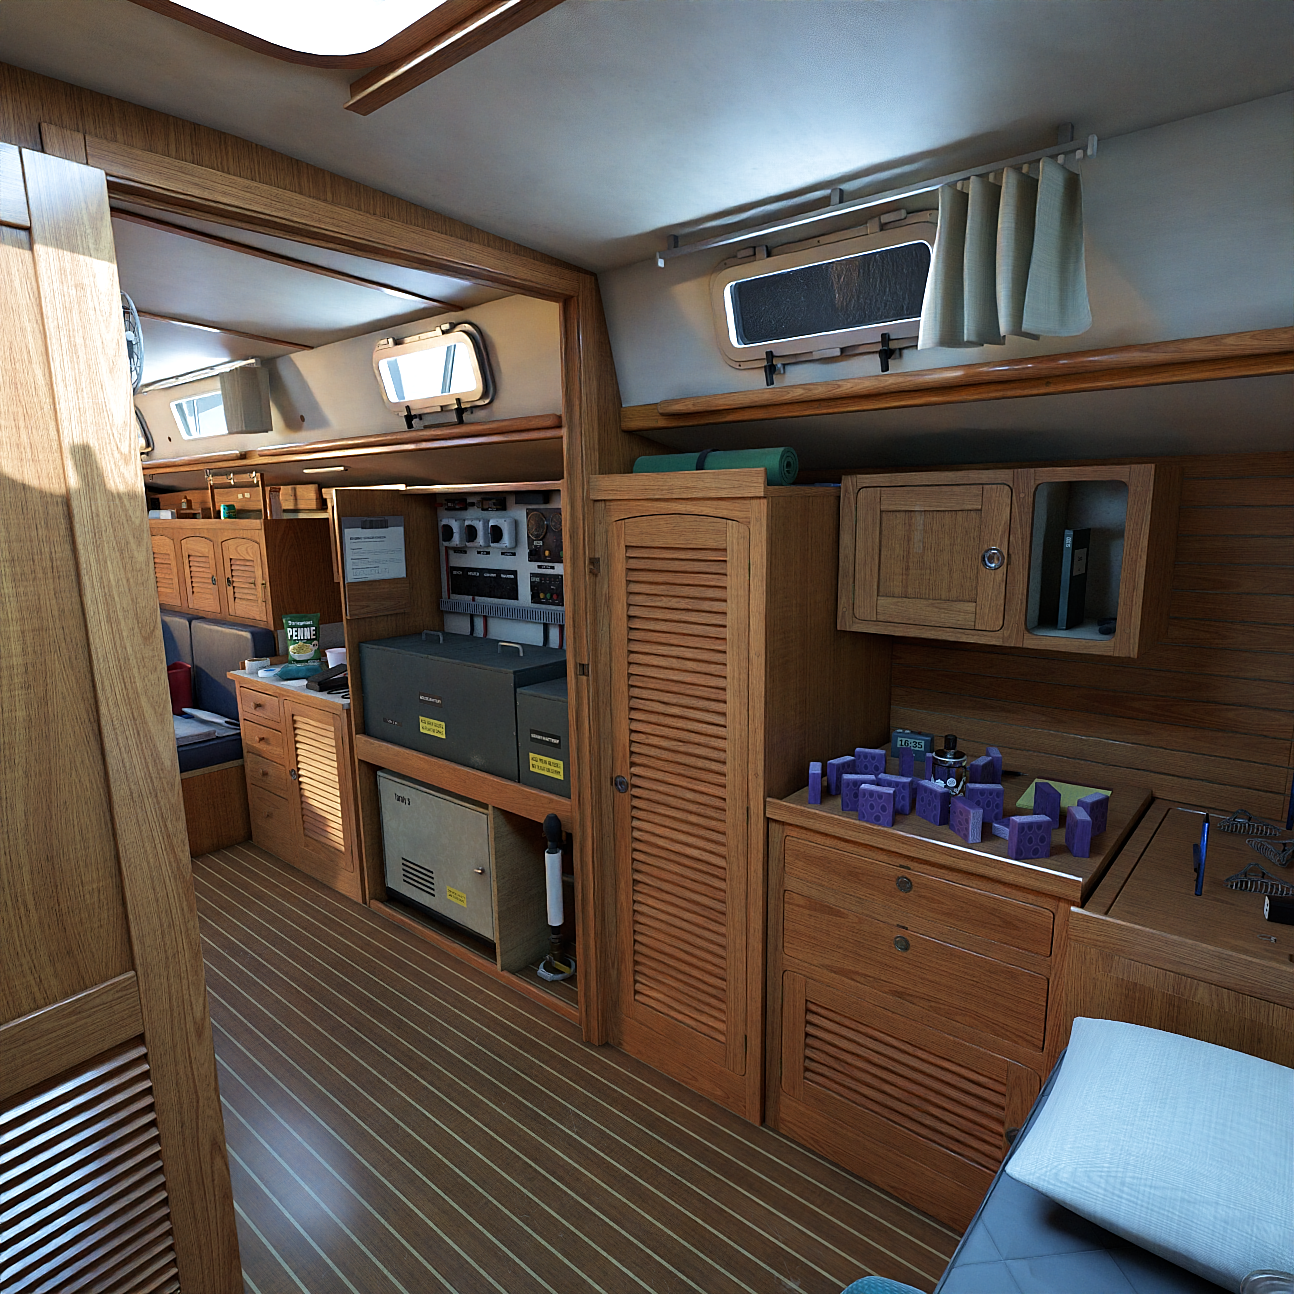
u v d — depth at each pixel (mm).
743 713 1713
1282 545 1586
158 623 1193
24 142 1059
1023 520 1579
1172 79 1036
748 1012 1826
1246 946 1201
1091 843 1516
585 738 1994
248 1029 2229
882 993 1615
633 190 1405
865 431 1749
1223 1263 807
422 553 2901
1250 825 1619
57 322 1060
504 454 2459
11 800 1078
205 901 2961
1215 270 1173
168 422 3581
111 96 1124
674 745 1859
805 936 1714
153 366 3026
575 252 1714
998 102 1100
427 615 2944
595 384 1869
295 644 3373
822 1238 1572
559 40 989
